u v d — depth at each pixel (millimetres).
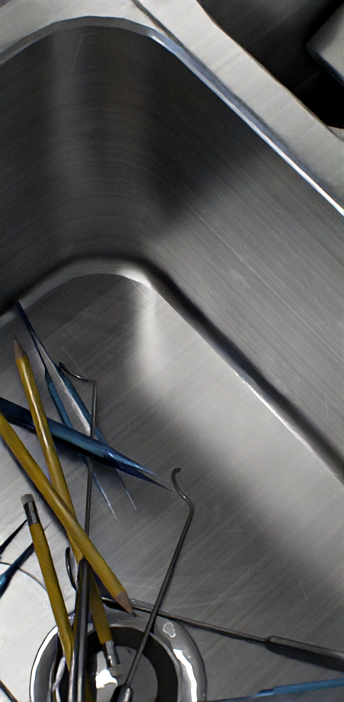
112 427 745
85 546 688
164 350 765
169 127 653
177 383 757
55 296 777
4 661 693
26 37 604
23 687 688
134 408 750
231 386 757
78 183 716
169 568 708
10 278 748
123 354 763
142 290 779
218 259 701
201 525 724
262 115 590
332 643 701
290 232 621
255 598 709
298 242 621
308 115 590
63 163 696
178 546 713
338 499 732
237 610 706
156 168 691
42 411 721
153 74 629
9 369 758
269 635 702
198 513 727
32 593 707
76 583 692
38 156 678
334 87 838
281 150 585
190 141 645
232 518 726
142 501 729
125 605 673
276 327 695
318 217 592
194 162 655
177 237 725
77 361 761
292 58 801
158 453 740
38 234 735
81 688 657
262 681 692
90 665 690
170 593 709
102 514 725
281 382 733
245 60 601
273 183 606
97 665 690
